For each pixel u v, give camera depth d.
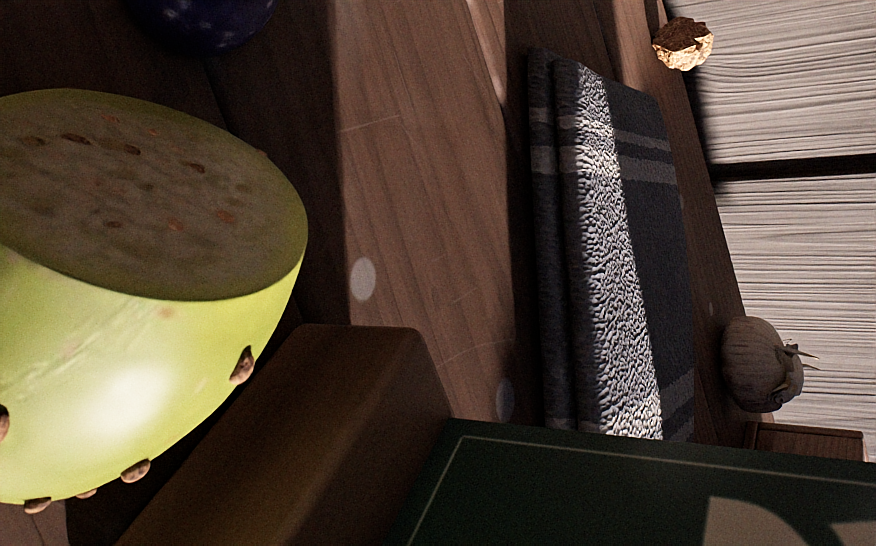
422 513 0.153
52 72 0.150
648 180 0.376
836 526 0.125
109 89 0.160
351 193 0.221
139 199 0.115
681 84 0.557
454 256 0.261
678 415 0.349
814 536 0.125
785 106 0.581
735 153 0.610
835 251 0.599
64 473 0.100
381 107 0.241
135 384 0.098
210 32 0.170
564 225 0.304
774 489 0.135
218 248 0.113
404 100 0.252
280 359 0.178
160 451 0.109
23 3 0.148
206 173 0.131
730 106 0.599
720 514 0.133
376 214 0.229
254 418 0.161
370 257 0.223
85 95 0.136
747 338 0.502
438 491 0.157
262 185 0.136
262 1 0.178
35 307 0.093
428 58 0.269
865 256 0.590
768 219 0.608
